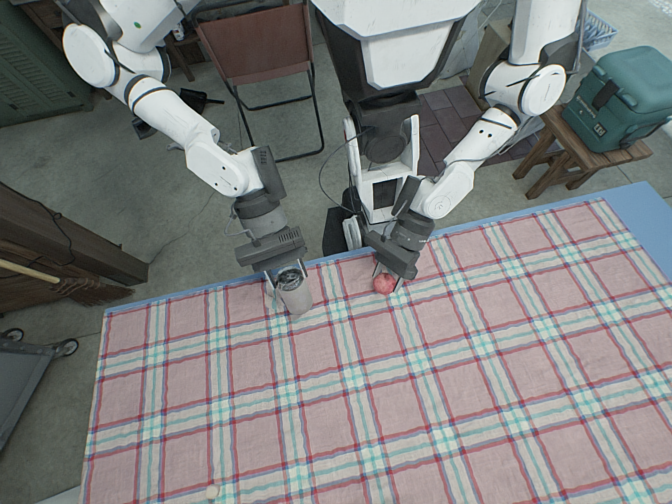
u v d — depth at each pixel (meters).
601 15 2.351
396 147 0.654
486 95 0.550
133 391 0.699
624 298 0.707
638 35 2.208
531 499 0.558
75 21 0.384
